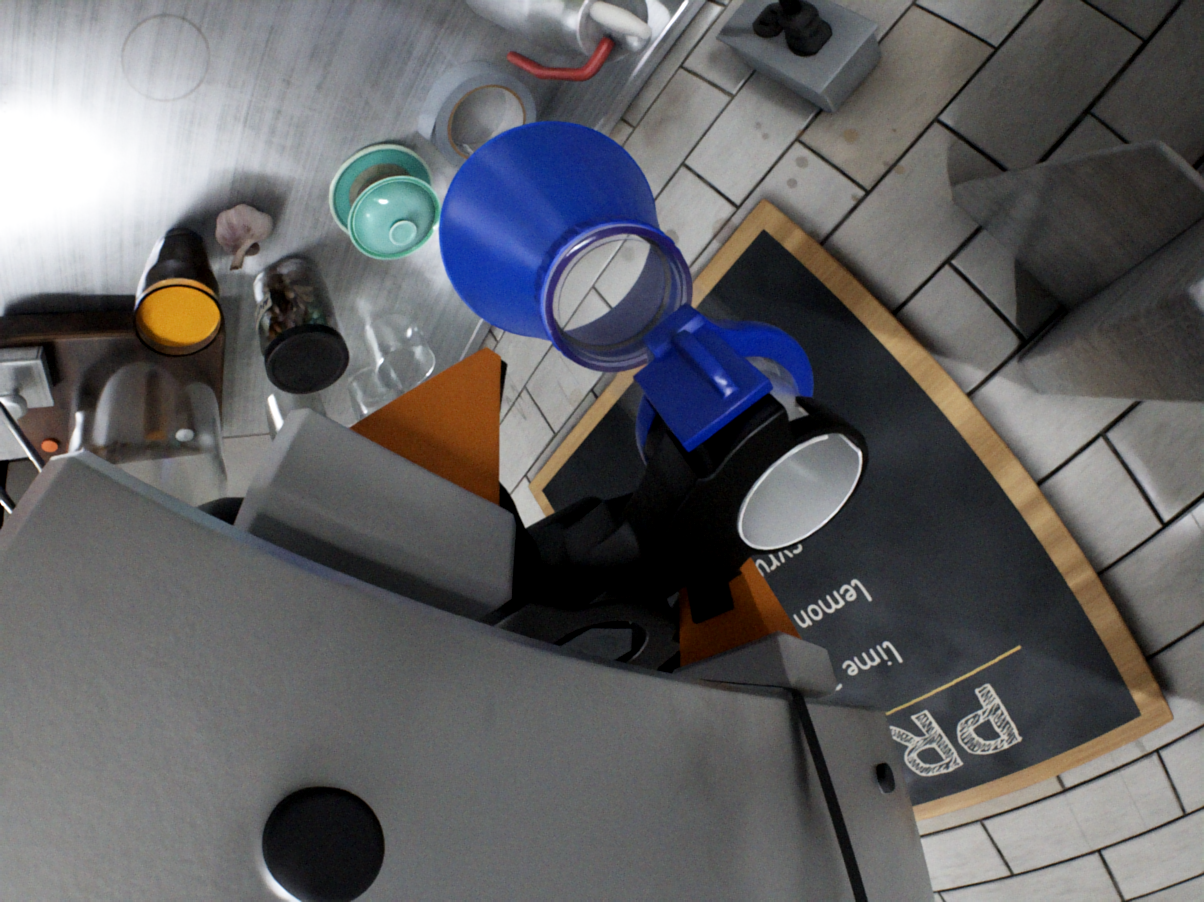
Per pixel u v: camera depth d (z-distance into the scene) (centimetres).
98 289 30.8
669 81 38.6
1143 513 19.3
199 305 31.7
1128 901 15.8
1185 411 17.1
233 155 31.4
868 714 8.1
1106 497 21.0
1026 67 19.7
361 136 37.8
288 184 37.2
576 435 49.0
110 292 32.0
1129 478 19.9
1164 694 17.5
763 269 34.0
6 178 18.0
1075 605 21.4
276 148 33.6
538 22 25.1
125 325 33.3
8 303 24.2
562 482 51.0
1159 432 18.4
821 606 33.6
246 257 40.2
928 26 23.2
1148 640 18.7
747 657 8.8
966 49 22.0
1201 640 16.1
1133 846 16.8
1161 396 7.9
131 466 98.3
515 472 59.0
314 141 35.4
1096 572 21.5
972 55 21.9
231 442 124.3
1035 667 23.0
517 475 58.8
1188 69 12.2
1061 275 18.7
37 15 12.2
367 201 38.1
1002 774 23.9
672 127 39.0
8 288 23.5
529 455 56.8
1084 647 20.8
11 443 32.3
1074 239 14.7
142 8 17.3
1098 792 19.7
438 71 36.5
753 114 33.8
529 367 55.3
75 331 29.1
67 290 28.4
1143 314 6.6
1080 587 21.2
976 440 25.5
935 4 22.3
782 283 33.1
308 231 42.6
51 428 32.5
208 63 23.9
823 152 30.8
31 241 22.9
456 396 6.3
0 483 77.0
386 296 56.4
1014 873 23.1
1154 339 6.7
